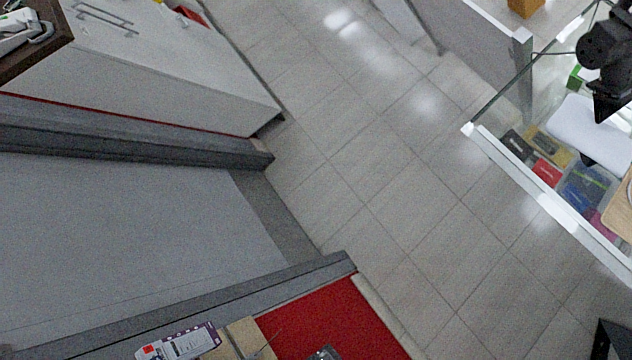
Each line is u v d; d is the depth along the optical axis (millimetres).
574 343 1212
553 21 1888
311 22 1879
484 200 1444
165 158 1065
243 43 1813
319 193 1452
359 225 1394
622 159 473
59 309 575
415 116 1619
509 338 1219
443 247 1359
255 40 1822
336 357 804
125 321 586
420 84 1699
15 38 732
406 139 1566
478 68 1348
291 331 860
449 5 884
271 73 1727
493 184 1476
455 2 817
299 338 862
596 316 1251
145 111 1052
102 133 877
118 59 900
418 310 1258
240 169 1370
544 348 1206
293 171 1494
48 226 666
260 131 1580
